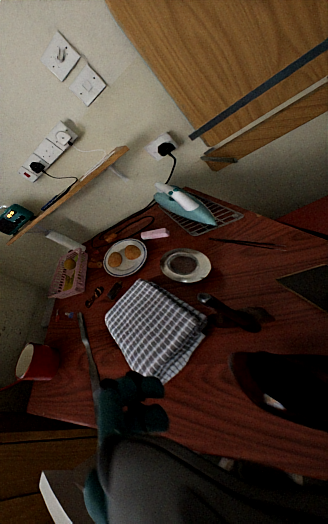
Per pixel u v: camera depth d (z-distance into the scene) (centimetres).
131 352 26.2
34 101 48.0
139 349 25.7
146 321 28.4
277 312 22.5
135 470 5.1
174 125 50.5
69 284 61.3
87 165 60.9
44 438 45.5
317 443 14.9
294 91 40.7
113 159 42.2
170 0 32.3
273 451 15.9
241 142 50.5
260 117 47.9
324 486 20.0
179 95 42.4
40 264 111.9
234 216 37.4
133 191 67.7
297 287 22.4
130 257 49.0
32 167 56.9
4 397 77.5
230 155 53.3
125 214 76.6
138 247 52.2
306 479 21.1
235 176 60.9
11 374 85.2
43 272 119.5
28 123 52.1
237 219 36.3
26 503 36.7
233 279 28.9
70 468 44.5
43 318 111.7
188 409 21.4
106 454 6.0
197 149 55.0
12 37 39.4
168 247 45.1
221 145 53.8
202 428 19.6
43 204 75.0
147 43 36.4
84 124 51.5
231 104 43.1
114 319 32.8
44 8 36.1
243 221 35.9
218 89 41.2
